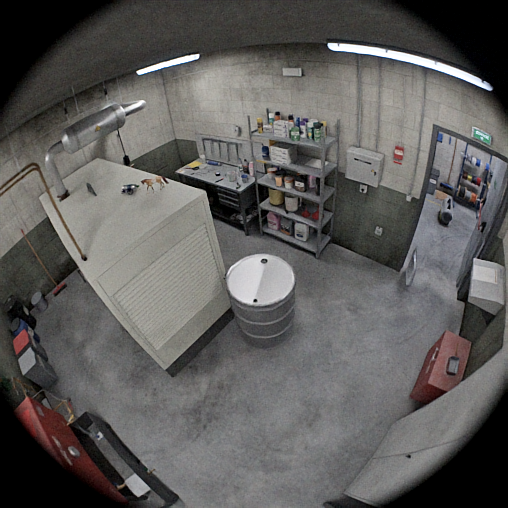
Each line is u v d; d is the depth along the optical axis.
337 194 3.352
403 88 1.914
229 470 1.800
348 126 2.642
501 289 1.556
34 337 2.820
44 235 3.351
